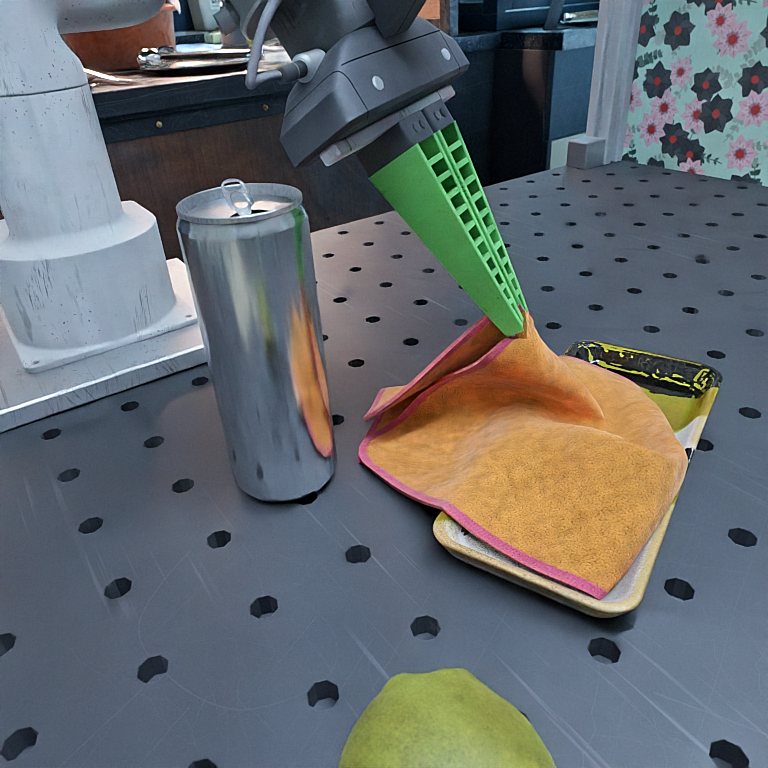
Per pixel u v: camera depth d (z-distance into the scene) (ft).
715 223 2.231
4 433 1.356
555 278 1.897
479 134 5.891
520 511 0.974
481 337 1.105
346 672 0.833
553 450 1.002
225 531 1.069
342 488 1.143
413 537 1.031
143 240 1.533
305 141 0.853
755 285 1.776
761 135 2.525
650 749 0.728
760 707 0.762
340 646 0.866
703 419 1.160
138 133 3.467
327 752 0.746
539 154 5.644
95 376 1.442
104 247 1.450
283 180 4.127
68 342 1.511
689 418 1.218
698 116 2.702
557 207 2.490
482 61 5.582
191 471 1.210
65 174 1.404
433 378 1.169
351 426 1.306
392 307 1.787
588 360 1.426
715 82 2.599
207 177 3.812
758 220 2.231
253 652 0.866
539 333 1.606
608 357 1.413
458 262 1.012
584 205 2.492
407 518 1.069
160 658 0.874
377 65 0.861
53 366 1.484
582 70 5.436
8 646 0.929
